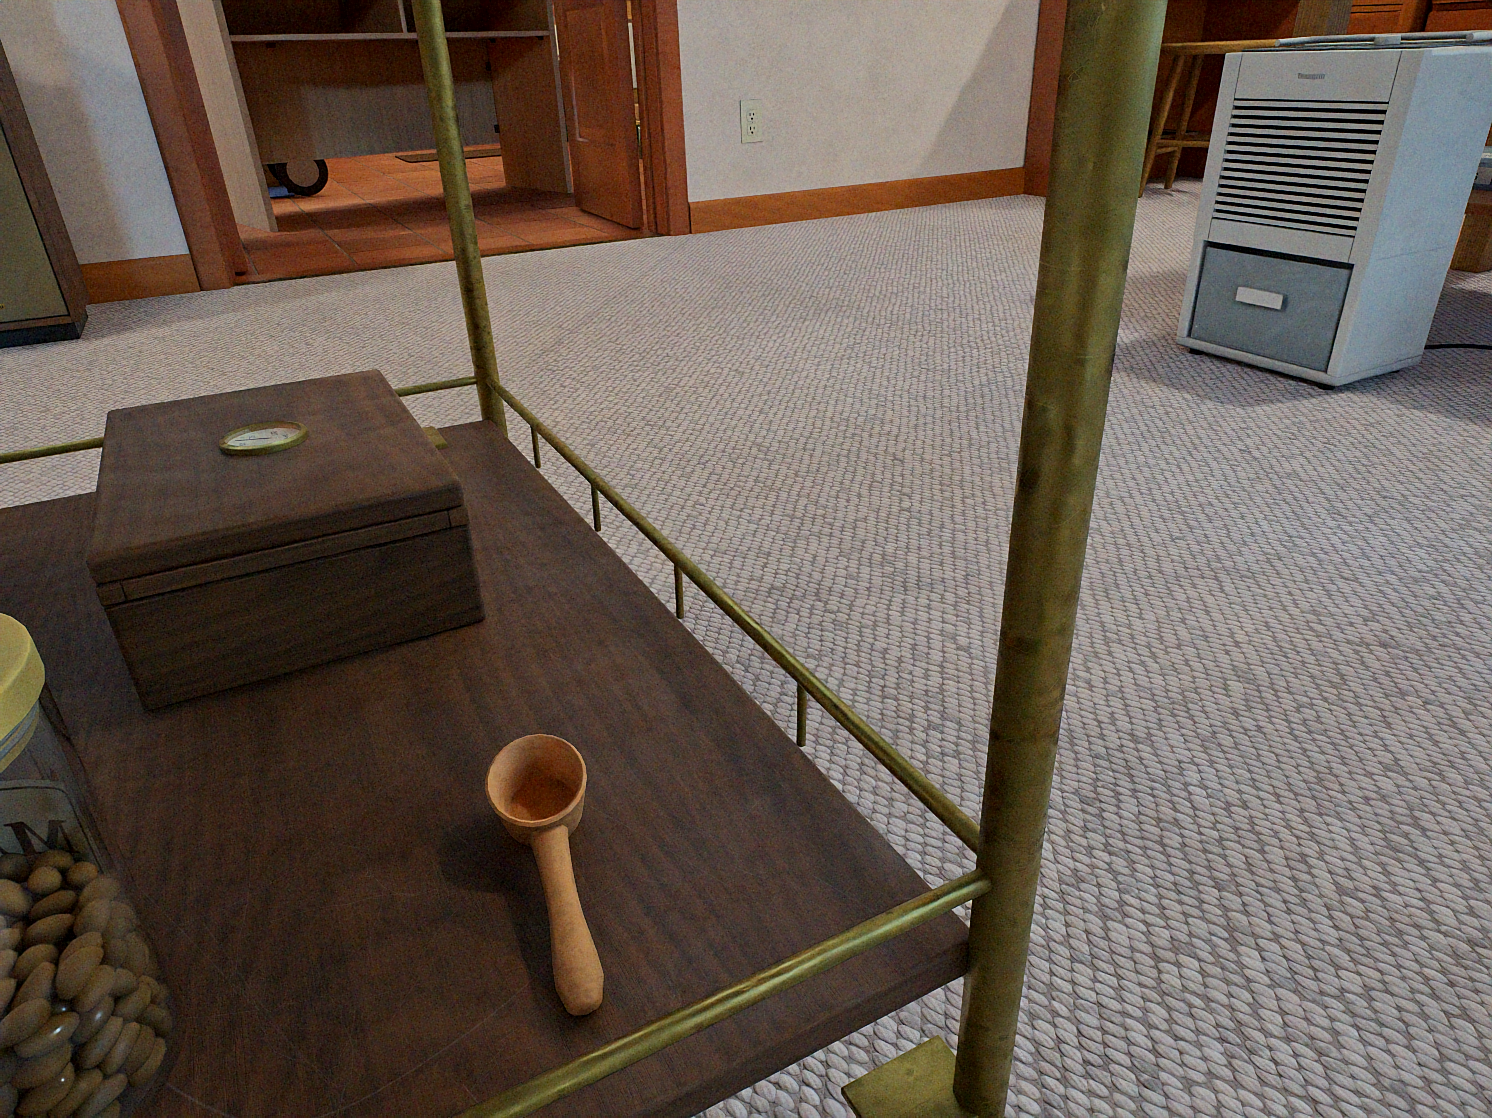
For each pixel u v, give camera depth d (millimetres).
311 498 522
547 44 3738
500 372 1742
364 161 5500
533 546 666
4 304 1950
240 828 429
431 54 764
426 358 1839
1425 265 1463
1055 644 290
